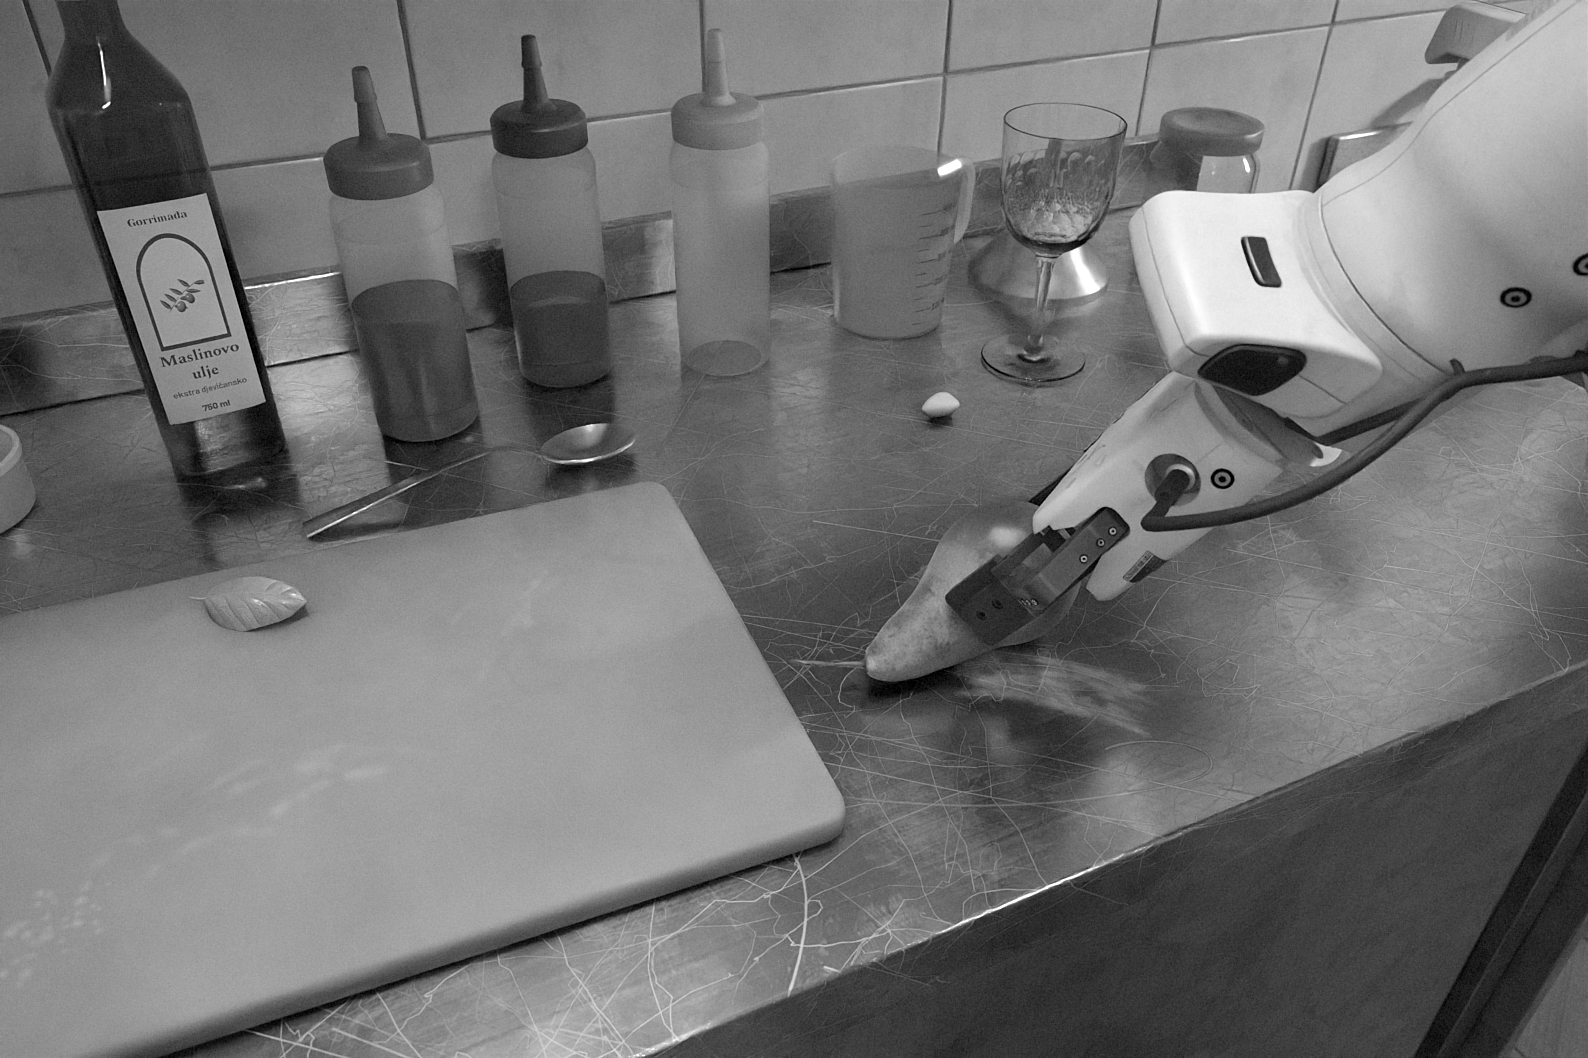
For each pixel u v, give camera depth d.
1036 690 0.571
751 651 0.570
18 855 0.470
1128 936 0.638
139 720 0.530
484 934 0.445
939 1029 0.603
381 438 0.752
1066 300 0.907
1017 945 0.493
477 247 0.846
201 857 0.470
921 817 0.508
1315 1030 0.846
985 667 0.584
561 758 0.514
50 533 0.668
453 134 0.814
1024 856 0.492
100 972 0.429
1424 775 0.577
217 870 0.465
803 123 0.920
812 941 0.458
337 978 0.430
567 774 0.506
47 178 0.727
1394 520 0.687
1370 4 1.098
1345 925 0.763
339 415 0.774
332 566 0.621
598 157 0.866
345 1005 0.435
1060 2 0.959
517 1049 0.422
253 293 0.795
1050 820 0.507
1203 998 0.728
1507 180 0.342
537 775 0.506
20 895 0.455
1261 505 0.387
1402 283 0.373
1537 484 0.719
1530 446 0.754
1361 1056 0.923
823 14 0.880
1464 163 0.351
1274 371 0.392
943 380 0.818
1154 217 0.401
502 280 0.864
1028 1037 0.652
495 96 0.813
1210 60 1.054
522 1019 0.431
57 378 0.772
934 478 0.719
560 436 0.735
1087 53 0.996
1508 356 0.382
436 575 0.616
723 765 0.511
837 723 0.553
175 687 0.547
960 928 0.466
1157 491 0.434
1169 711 0.561
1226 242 0.395
